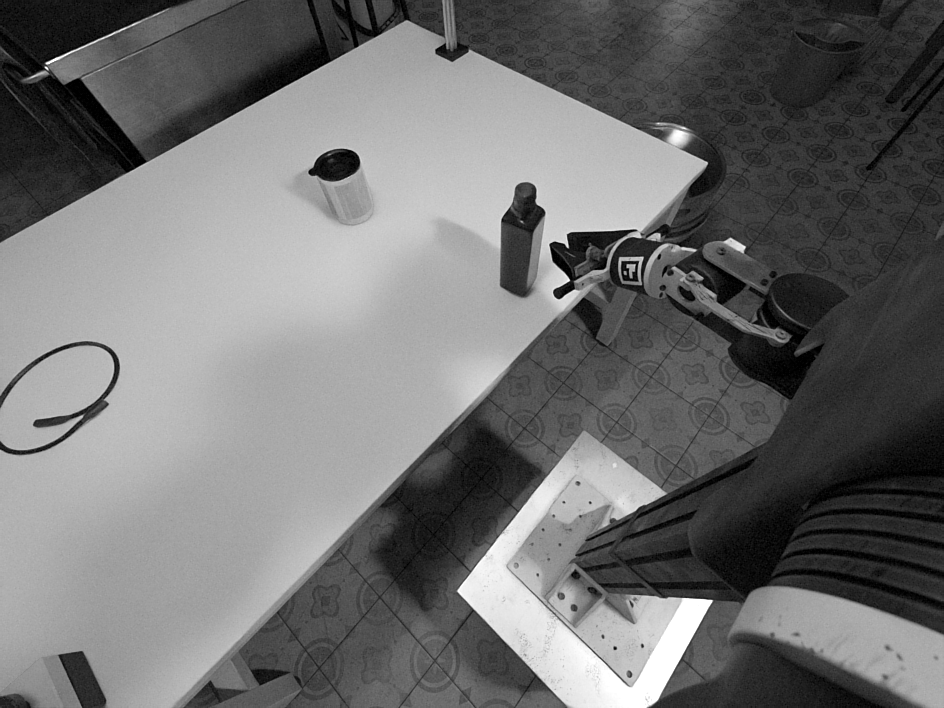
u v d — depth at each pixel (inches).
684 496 14.42
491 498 48.67
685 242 55.48
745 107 80.74
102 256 31.17
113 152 62.09
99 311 28.79
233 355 26.77
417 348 26.52
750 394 53.48
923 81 82.54
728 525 5.94
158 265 30.56
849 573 3.71
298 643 42.73
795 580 4.14
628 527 18.03
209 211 33.00
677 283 15.26
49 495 23.02
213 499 22.60
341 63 42.31
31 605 20.53
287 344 27.01
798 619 3.65
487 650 41.88
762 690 3.65
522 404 53.96
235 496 22.63
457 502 48.60
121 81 33.52
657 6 99.82
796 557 4.38
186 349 27.10
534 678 40.69
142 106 35.40
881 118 77.78
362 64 42.08
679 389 54.14
